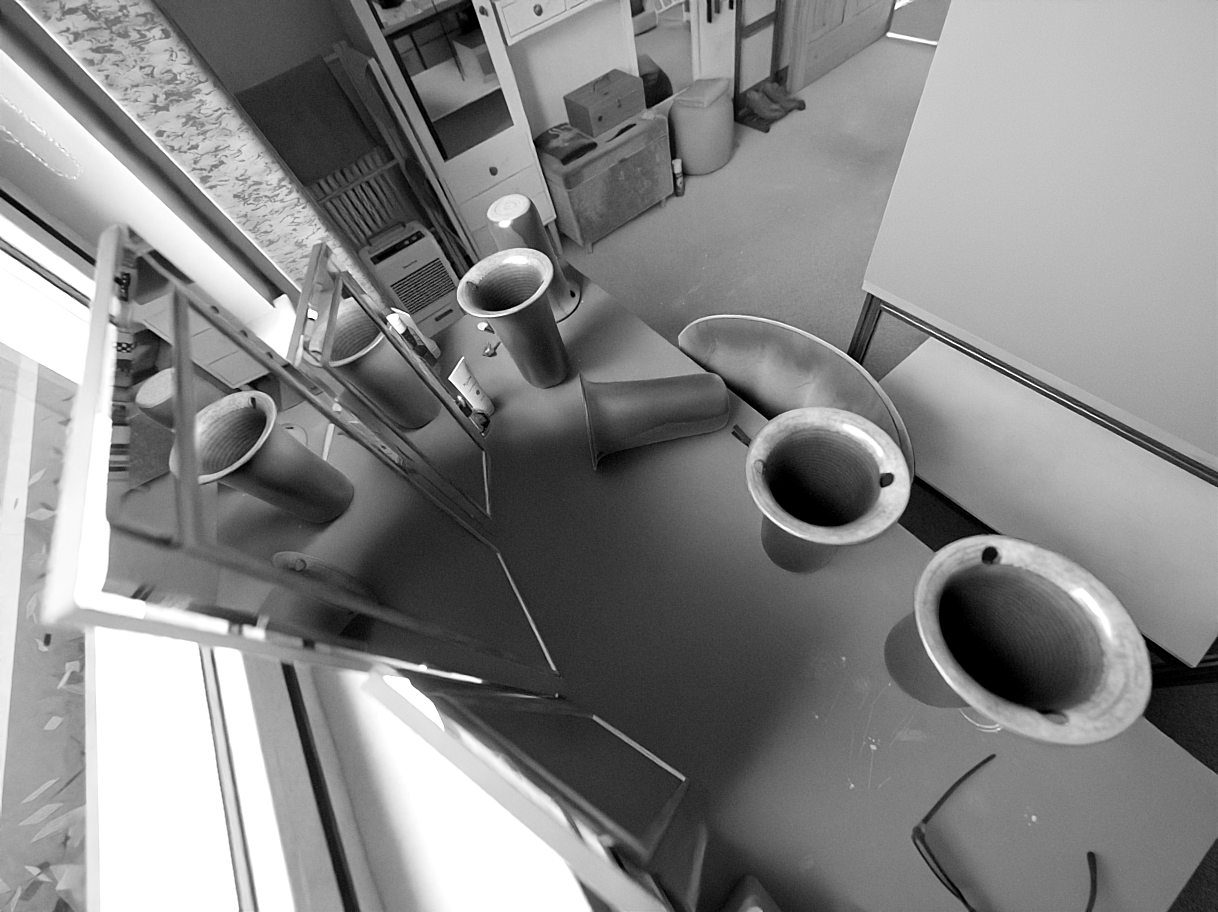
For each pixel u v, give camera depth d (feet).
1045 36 1.891
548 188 7.326
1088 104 1.911
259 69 5.237
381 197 6.471
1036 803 1.754
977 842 1.726
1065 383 2.670
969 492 4.020
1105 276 2.210
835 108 9.016
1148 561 3.525
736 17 8.028
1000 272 2.566
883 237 2.993
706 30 8.138
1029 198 2.260
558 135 6.977
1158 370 2.269
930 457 4.244
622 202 7.517
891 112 8.616
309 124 5.324
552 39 6.798
